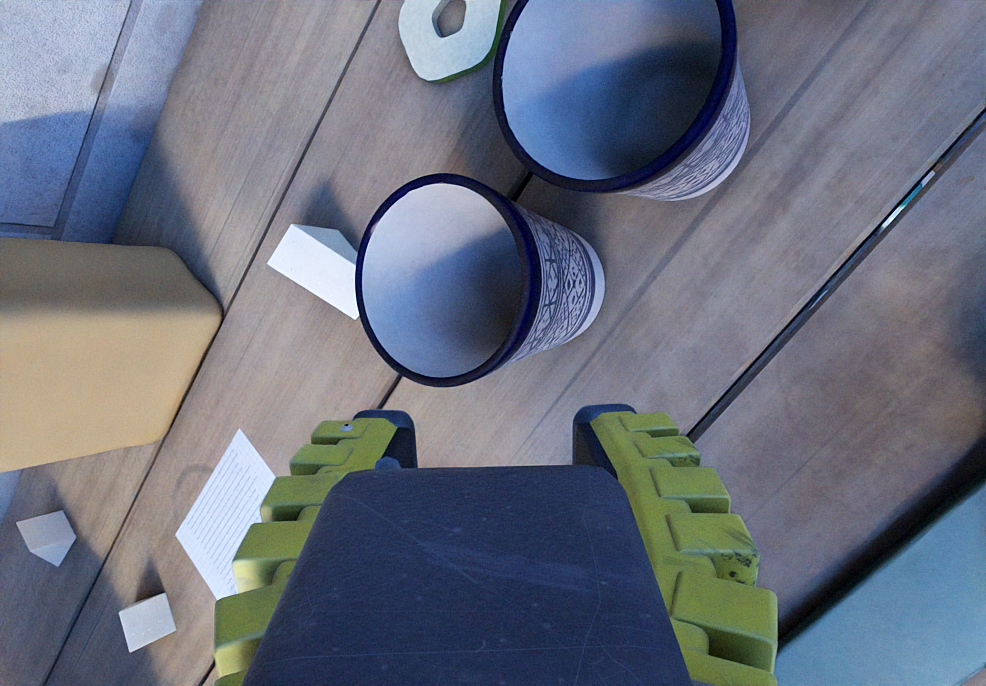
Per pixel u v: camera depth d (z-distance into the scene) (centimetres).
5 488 65.6
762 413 29.3
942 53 25.2
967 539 24.8
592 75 27.0
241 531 48.3
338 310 42.0
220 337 48.1
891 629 26.3
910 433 26.5
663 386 31.6
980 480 24.6
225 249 47.2
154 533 54.0
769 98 28.4
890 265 26.5
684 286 30.7
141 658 56.2
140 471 54.5
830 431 28.0
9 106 42.9
